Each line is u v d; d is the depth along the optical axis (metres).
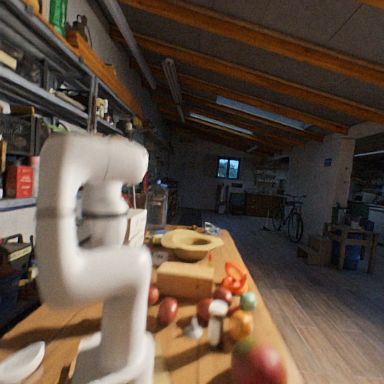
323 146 4.085
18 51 1.018
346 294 2.438
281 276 2.759
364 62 1.950
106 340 0.360
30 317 0.581
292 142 4.819
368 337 1.741
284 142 5.360
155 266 0.976
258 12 1.799
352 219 3.387
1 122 1.037
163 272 0.741
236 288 0.796
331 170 3.763
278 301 2.156
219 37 2.252
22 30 1.208
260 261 3.224
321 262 3.250
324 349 1.565
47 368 0.440
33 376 0.421
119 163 0.364
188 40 2.463
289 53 2.000
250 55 2.390
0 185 1.157
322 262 3.250
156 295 0.673
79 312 0.619
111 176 0.366
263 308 0.726
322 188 3.990
